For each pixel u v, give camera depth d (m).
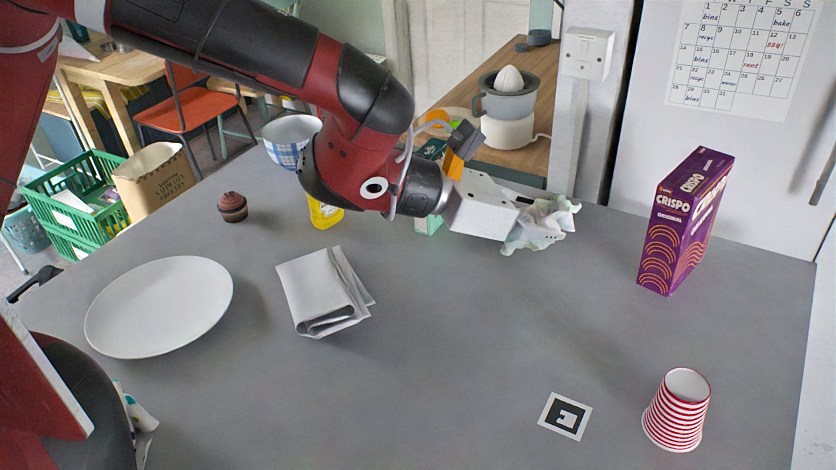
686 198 0.889
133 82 2.359
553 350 0.937
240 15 0.550
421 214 0.776
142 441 0.809
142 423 0.838
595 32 1.092
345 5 3.056
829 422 1.359
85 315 1.067
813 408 1.361
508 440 0.817
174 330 1.011
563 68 1.144
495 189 0.826
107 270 1.165
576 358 0.922
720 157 0.963
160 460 0.824
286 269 1.083
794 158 1.072
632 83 1.149
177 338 0.991
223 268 1.107
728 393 0.853
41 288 1.134
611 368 0.902
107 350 0.964
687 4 1.019
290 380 0.922
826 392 1.318
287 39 0.566
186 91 2.973
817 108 1.006
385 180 0.695
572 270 1.082
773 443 0.787
